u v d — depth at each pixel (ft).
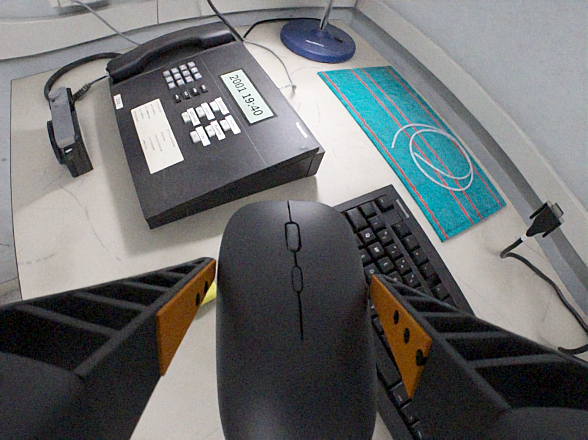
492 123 1.688
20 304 0.181
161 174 1.182
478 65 1.672
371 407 0.327
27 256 1.011
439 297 1.140
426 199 1.488
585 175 1.321
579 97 1.240
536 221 1.072
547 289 1.390
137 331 0.195
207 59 1.484
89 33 1.496
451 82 1.837
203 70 1.446
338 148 1.558
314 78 1.813
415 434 0.892
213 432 0.876
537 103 1.432
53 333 0.178
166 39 1.416
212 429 0.880
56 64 1.575
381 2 2.057
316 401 0.308
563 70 1.259
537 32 1.295
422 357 0.230
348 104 1.724
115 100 1.350
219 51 1.516
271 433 0.297
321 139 1.567
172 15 1.694
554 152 1.437
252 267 0.379
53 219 1.109
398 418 0.930
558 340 1.247
